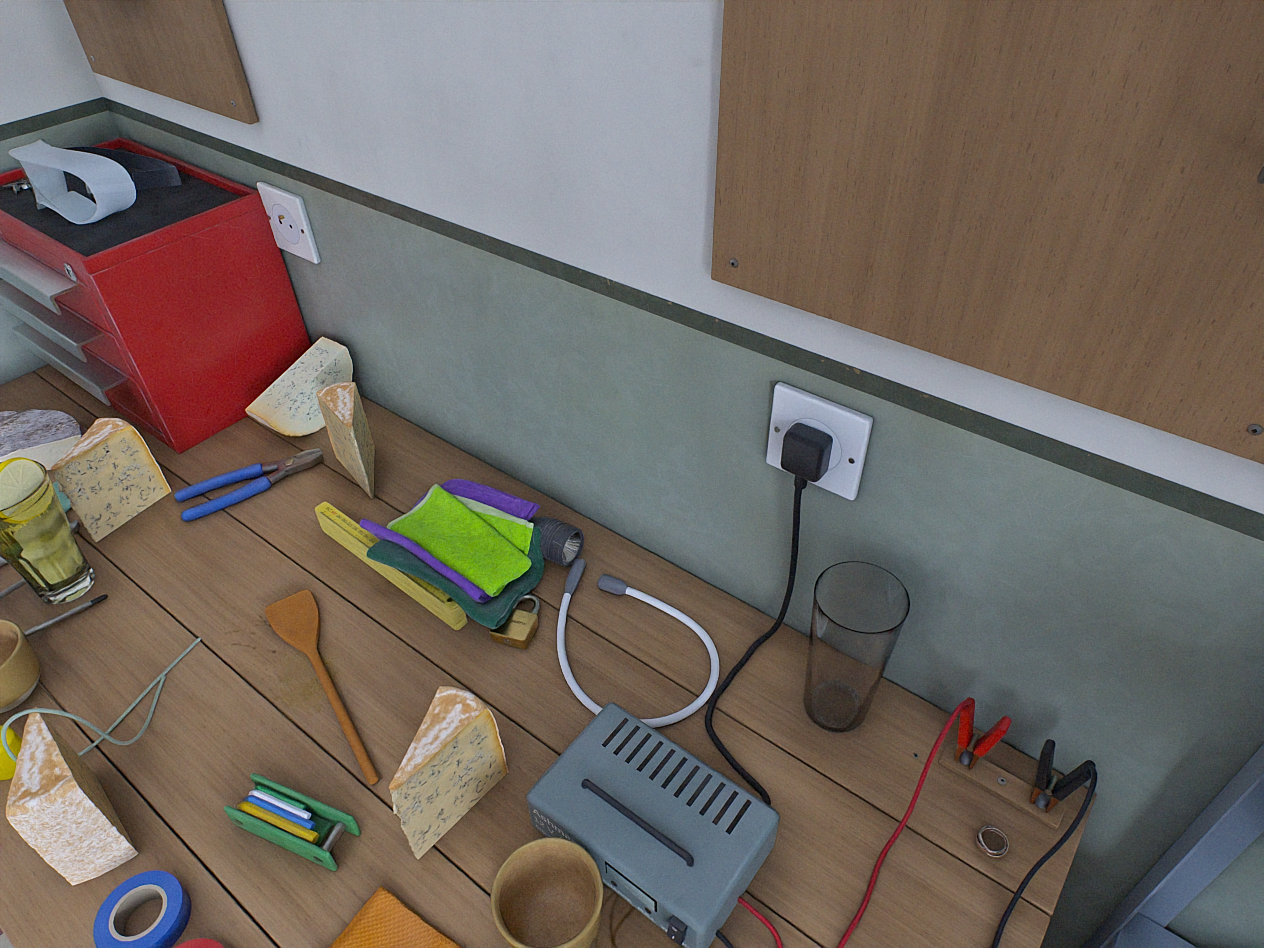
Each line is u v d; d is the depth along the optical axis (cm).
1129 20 39.9
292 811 68.0
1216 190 41.4
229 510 98.9
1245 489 49.9
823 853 67.1
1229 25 37.8
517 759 73.9
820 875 65.8
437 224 84.6
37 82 109.4
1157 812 67.7
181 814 70.8
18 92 108.2
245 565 92.2
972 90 45.8
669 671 80.5
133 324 95.8
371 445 104.9
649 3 56.8
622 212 68.5
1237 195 41.0
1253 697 56.9
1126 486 54.3
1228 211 41.6
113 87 112.5
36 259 98.9
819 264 57.8
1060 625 63.6
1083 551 58.9
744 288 62.9
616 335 76.9
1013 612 65.8
